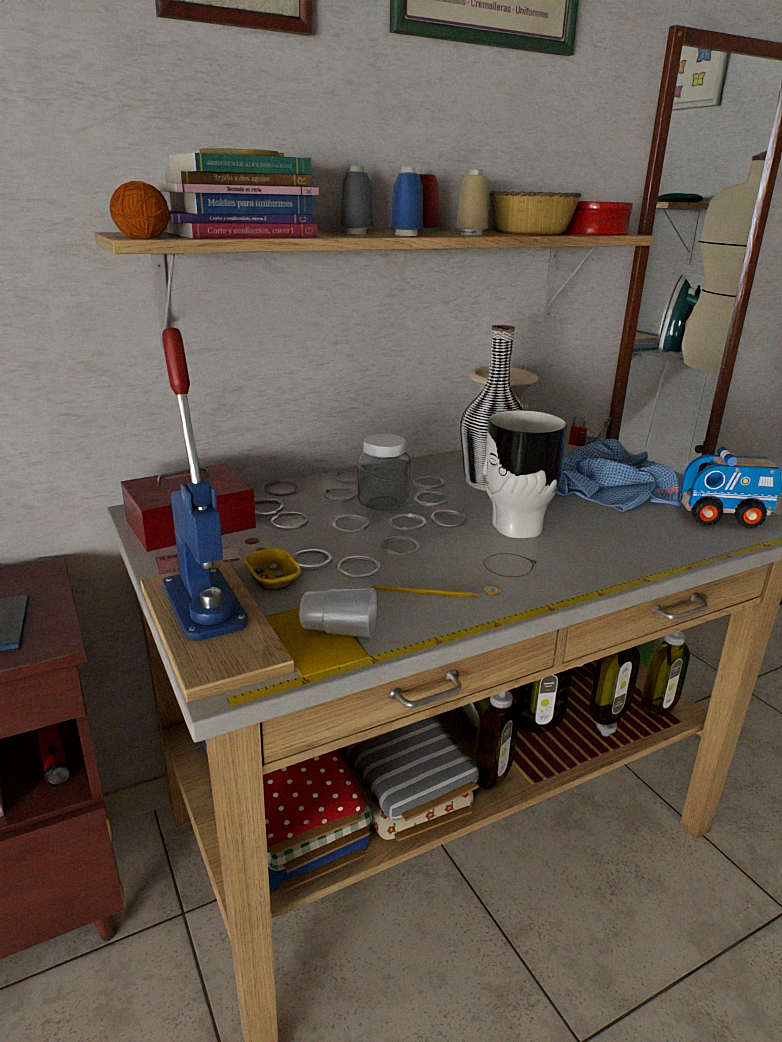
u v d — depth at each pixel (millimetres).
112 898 1326
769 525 1380
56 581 1285
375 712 1020
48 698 1114
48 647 1102
